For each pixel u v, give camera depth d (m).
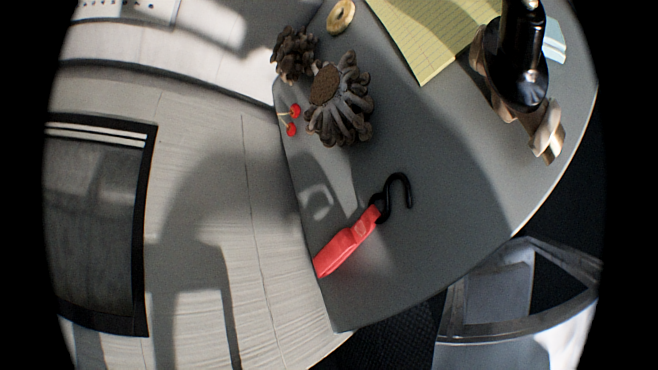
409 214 0.221
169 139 0.246
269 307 0.269
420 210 0.211
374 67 0.269
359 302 0.264
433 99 0.201
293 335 0.271
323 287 0.319
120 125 0.159
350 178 0.293
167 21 0.224
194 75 0.374
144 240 0.160
